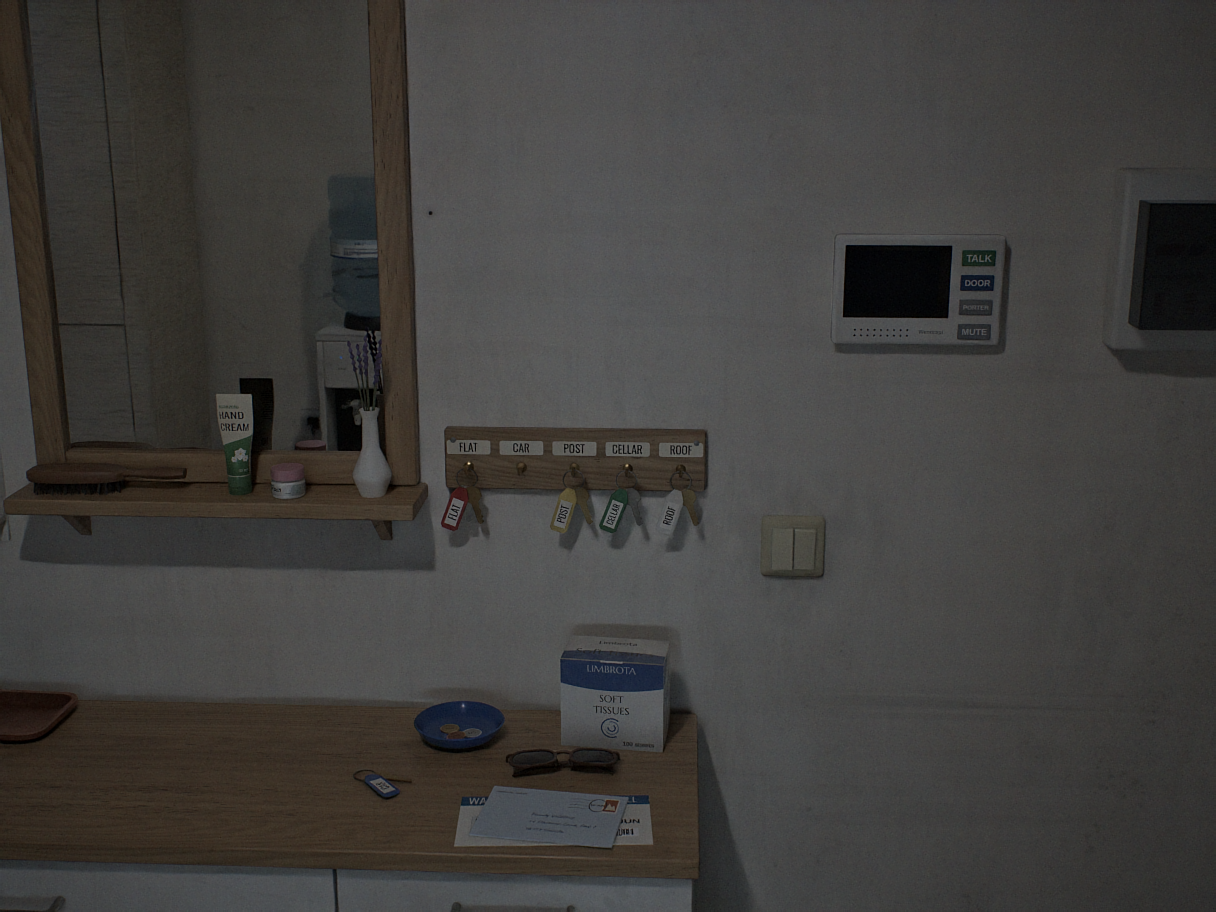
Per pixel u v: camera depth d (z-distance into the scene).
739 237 1.788
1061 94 1.724
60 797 1.710
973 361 1.812
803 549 1.870
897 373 1.821
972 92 1.729
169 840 1.615
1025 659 1.910
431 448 1.878
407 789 1.728
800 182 1.767
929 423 1.835
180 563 1.938
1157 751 1.933
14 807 1.687
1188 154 1.734
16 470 1.917
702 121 1.754
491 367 1.846
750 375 1.831
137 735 1.868
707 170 1.769
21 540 1.942
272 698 1.982
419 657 1.955
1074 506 1.853
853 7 1.711
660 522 1.849
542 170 1.779
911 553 1.880
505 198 1.790
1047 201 1.757
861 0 1.709
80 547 1.940
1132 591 1.878
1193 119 1.723
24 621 1.972
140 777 1.758
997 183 1.754
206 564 1.937
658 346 1.828
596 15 1.729
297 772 1.770
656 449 1.846
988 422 1.831
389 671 1.963
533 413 1.859
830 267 1.791
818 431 1.845
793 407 1.839
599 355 1.835
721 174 1.769
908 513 1.867
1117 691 1.914
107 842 1.611
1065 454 1.836
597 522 1.892
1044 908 2.002
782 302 1.805
